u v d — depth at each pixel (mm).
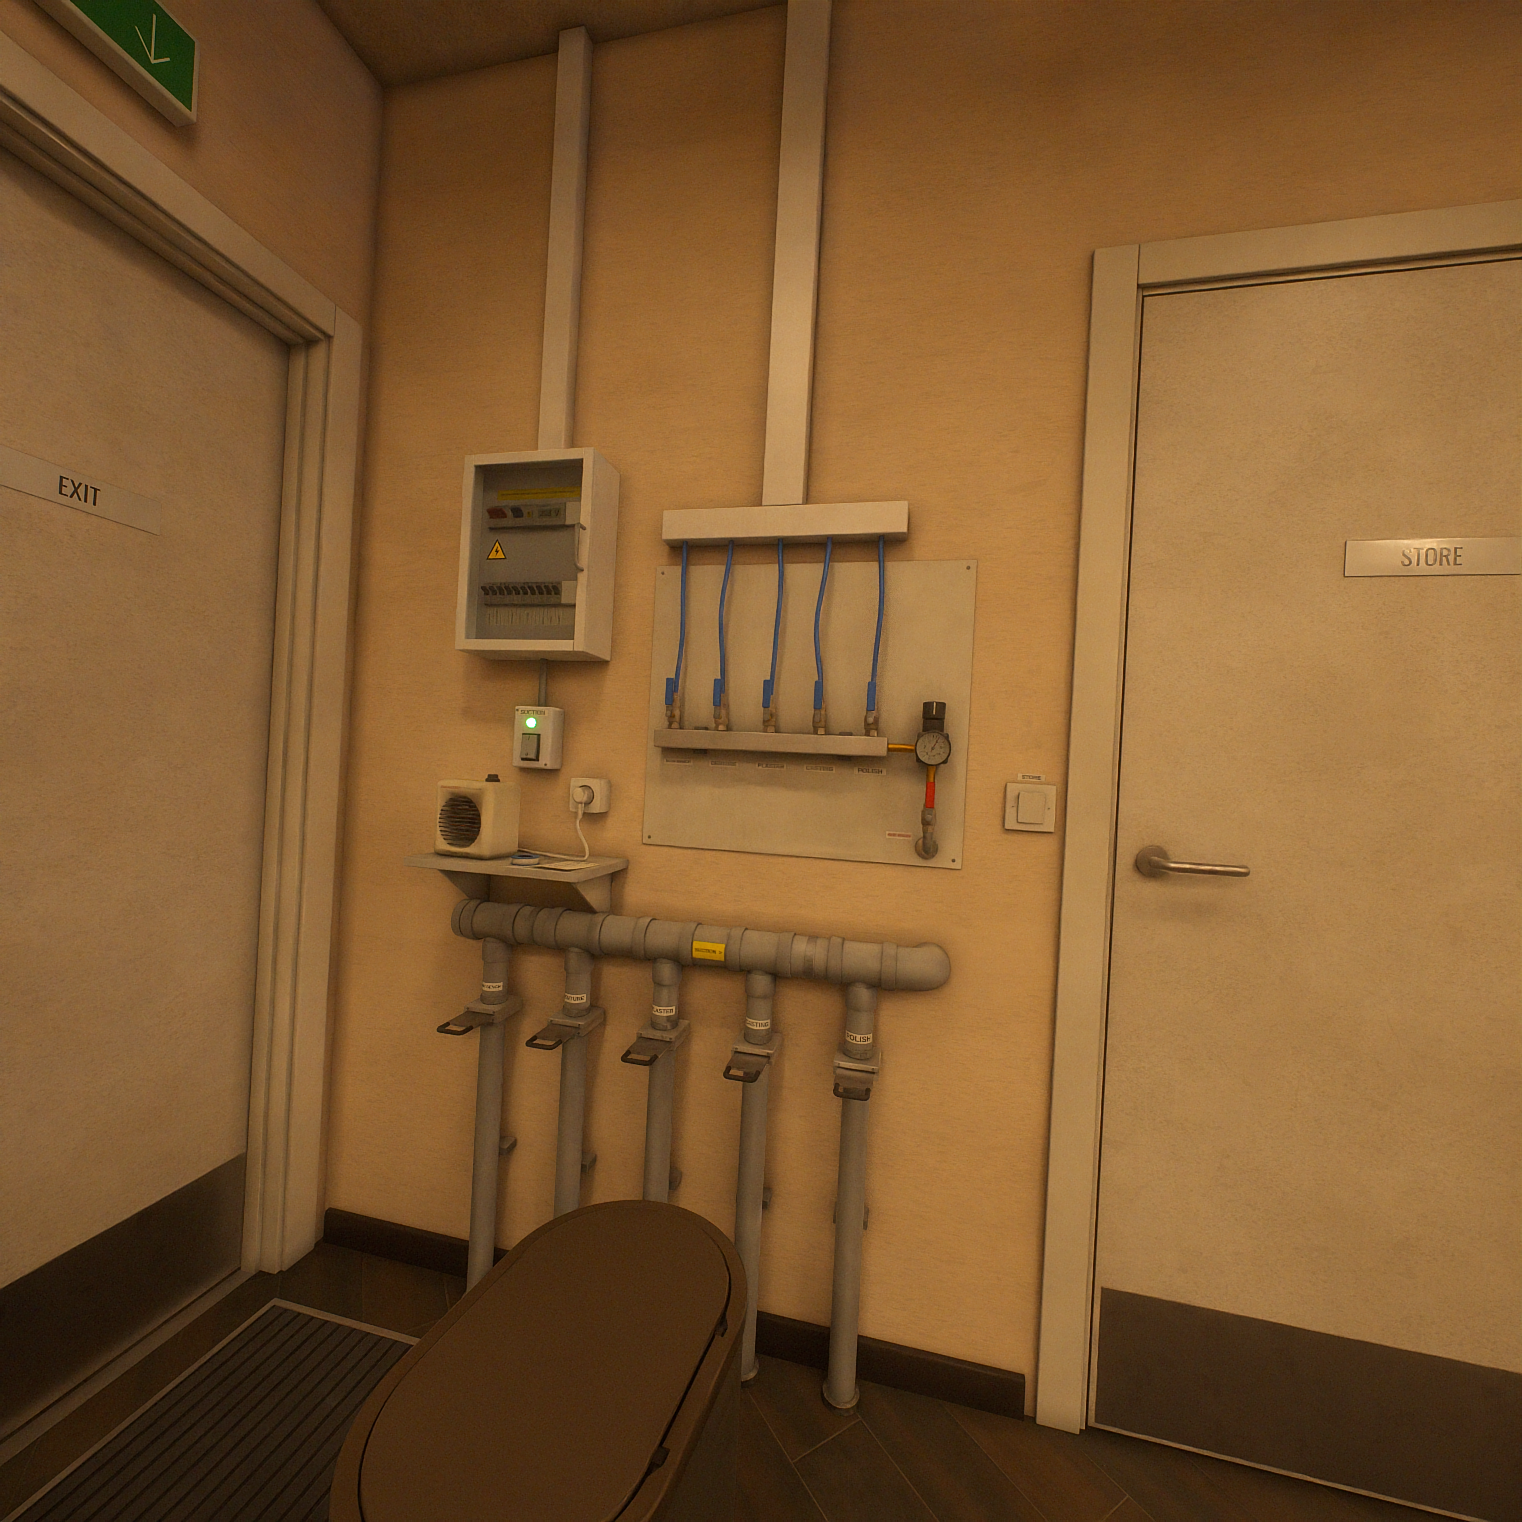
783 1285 1290
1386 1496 1066
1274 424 1122
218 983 1348
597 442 1404
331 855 1487
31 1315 1078
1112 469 1165
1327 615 1101
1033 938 1197
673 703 1303
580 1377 578
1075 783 1171
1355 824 1088
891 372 1267
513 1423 535
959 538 1235
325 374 1427
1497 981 1042
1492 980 1044
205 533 1281
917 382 1256
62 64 979
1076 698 1173
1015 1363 1194
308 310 1367
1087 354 1190
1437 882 1062
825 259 1299
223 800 1340
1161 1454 1130
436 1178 1468
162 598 1214
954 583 1232
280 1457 1050
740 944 1224
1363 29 1101
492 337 1465
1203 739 1139
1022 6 1223
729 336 1341
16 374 1005
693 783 1342
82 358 1082
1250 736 1124
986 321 1229
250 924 1408
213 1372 1187
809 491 1300
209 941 1326
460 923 1347
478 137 1480
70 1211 1124
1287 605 1114
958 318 1241
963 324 1239
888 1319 1245
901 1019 1247
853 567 1275
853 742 1216
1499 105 1057
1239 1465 1118
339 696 1487
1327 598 1101
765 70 1332
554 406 1384
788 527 1262
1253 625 1125
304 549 1425
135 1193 1219
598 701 1395
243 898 1390
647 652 1372
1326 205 1109
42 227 1026
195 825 1289
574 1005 1307
